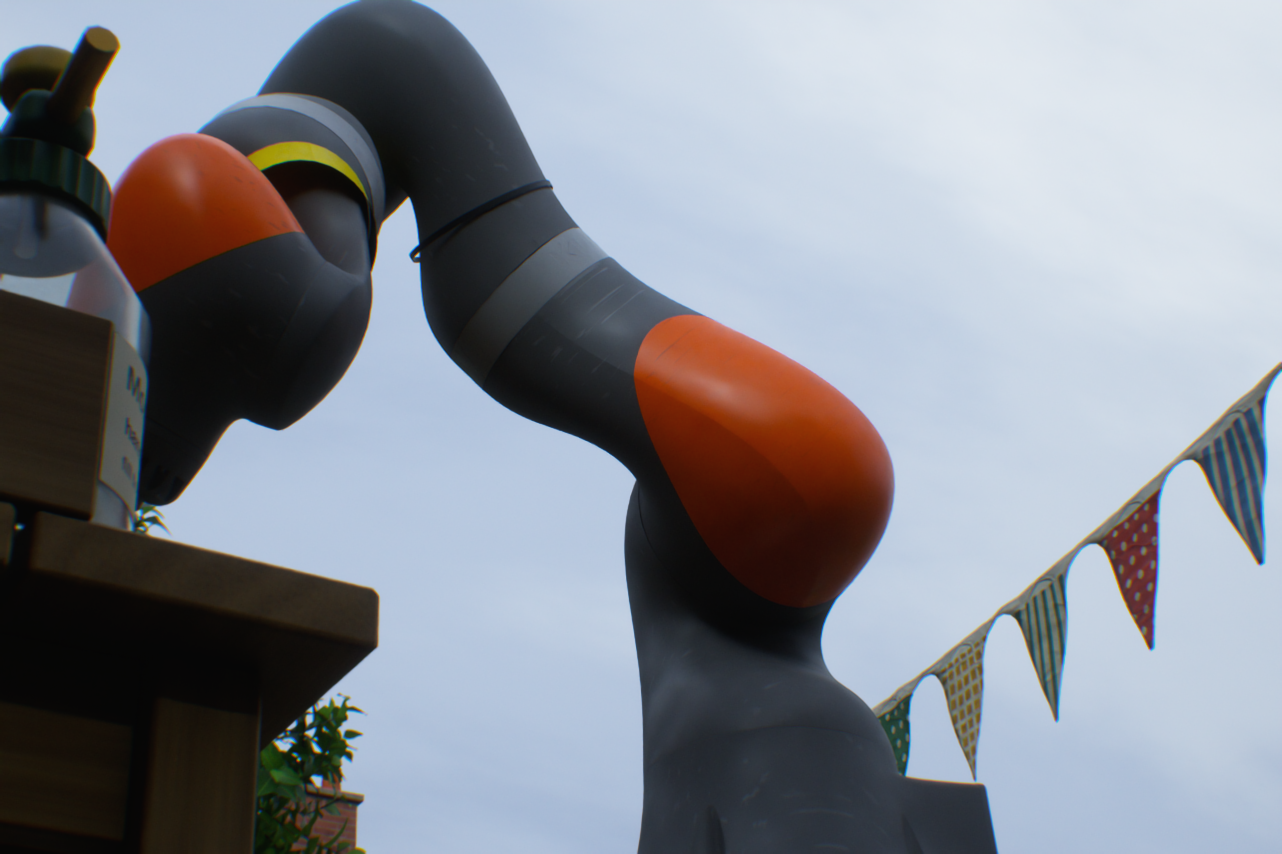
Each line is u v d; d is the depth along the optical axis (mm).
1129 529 2760
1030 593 2959
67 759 795
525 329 1523
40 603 791
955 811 1424
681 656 1486
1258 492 2514
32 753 789
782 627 1526
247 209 1204
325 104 1428
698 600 1509
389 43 1543
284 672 848
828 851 1322
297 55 1568
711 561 1481
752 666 1445
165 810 793
